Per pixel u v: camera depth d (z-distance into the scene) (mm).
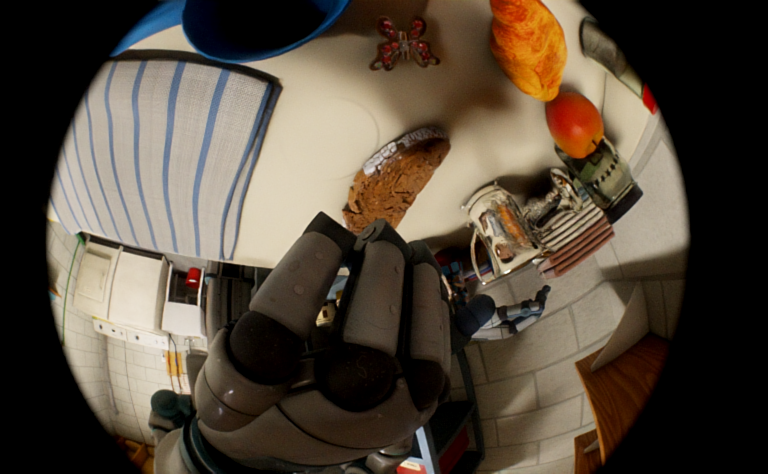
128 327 567
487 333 214
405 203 182
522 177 195
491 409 445
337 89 83
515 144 140
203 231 142
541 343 403
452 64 72
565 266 231
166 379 900
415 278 61
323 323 789
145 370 703
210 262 506
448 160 155
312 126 102
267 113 81
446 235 309
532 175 193
